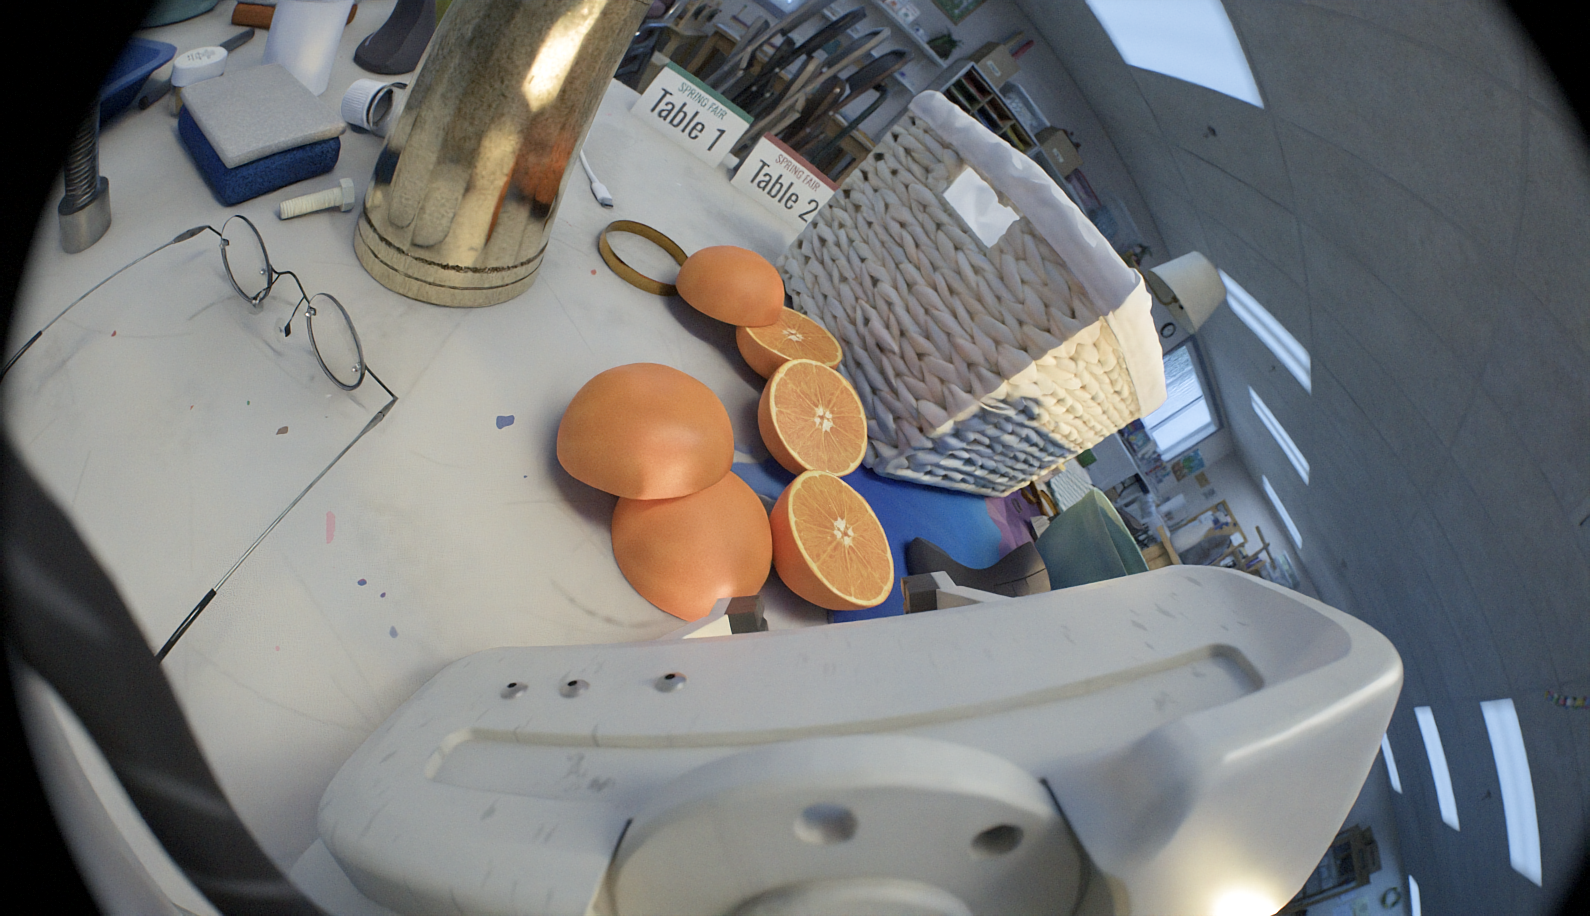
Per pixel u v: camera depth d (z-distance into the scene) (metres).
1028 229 0.247
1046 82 2.661
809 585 0.200
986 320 0.266
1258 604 0.071
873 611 0.260
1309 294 1.775
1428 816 1.638
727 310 0.261
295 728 0.068
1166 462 6.618
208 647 0.055
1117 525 0.415
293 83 0.089
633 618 0.163
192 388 0.066
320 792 0.065
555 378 0.188
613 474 0.151
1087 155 3.126
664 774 0.062
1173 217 3.044
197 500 0.063
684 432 0.159
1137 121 2.305
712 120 0.430
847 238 0.351
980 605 0.102
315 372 0.108
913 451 0.309
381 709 0.089
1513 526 0.661
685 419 0.161
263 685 0.065
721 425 0.176
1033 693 0.068
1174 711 0.058
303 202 0.108
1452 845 1.077
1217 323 3.781
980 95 2.568
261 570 0.076
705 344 0.279
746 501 0.190
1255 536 5.859
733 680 0.084
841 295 0.347
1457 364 0.801
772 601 0.215
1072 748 0.057
